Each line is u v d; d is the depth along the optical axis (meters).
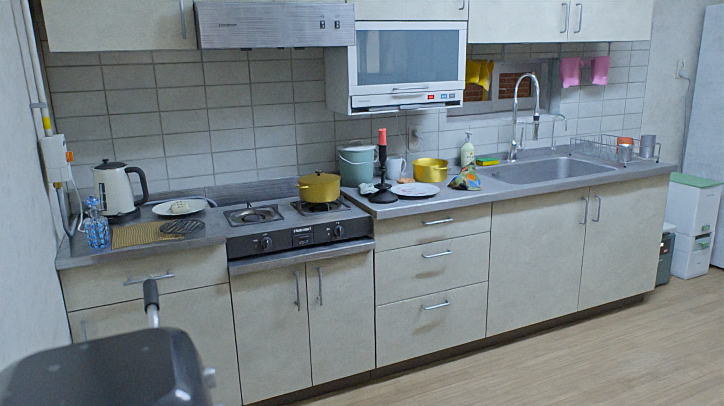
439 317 2.397
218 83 2.283
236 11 1.847
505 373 2.429
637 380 2.349
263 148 2.435
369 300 2.218
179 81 2.217
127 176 2.059
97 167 1.997
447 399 2.258
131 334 0.719
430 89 2.358
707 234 3.362
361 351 2.266
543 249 2.561
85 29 1.761
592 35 2.655
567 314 2.837
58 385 0.609
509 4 2.411
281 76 2.387
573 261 2.668
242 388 2.075
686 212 3.268
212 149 2.341
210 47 1.842
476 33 2.378
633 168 2.721
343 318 2.187
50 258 1.614
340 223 2.090
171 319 1.890
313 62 2.431
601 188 2.622
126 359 0.660
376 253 2.176
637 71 3.282
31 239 1.398
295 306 2.082
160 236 1.856
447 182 2.526
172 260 1.840
